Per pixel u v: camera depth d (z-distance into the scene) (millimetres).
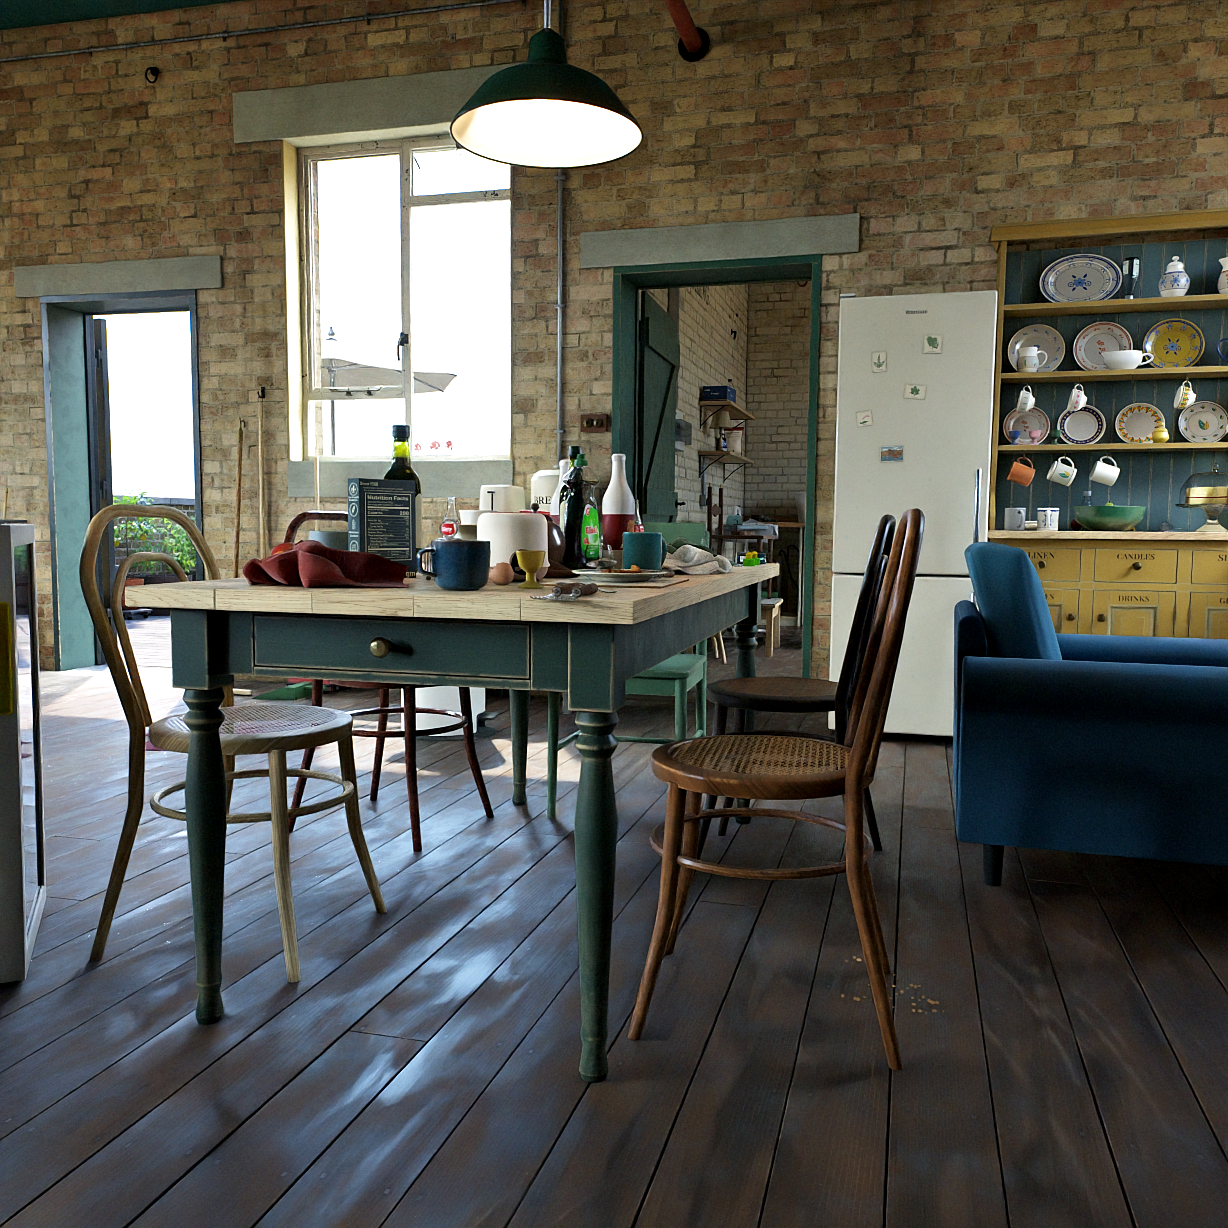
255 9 5552
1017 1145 1529
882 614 2047
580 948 1672
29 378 6106
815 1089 1670
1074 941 2283
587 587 1626
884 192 4805
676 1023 1884
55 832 3010
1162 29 4469
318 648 1761
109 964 2121
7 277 6088
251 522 5799
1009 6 4615
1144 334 4553
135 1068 1721
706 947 2223
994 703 2544
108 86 5819
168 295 5813
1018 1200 1406
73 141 5901
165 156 5758
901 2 4726
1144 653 3088
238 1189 1413
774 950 2211
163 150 5758
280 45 5533
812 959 2168
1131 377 4496
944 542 4236
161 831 3024
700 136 4999
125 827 2124
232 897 2498
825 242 4872
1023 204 4656
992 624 2667
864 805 2882
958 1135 1551
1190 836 2461
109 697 5308
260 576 1810
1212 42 4425
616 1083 1681
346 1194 1403
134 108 5788
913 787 3612
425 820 3151
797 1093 1658
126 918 2365
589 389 5240
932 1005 1967
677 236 5048
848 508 4324
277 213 5610
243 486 5796
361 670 1760
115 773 3715
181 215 5763
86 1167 1461
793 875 1750
